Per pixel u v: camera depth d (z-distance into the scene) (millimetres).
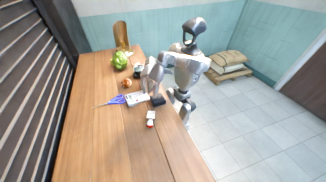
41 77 783
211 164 1344
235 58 2134
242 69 2396
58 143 782
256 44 2241
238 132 1596
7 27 607
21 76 630
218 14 2229
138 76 965
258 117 1746
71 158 560
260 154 1402
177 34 2240
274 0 1856
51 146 709
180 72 882
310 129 1597
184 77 876
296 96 1893
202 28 679
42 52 838
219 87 2207
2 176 437
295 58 1790
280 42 1908
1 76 524
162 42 2253
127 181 493
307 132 1570
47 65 880
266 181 1225
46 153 667
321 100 1656
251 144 1484
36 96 699
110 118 707
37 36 846
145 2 1762
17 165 502
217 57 2242
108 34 1885
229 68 2231
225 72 2269
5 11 635
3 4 631
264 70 2220
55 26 1074
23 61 669
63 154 574
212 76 2285
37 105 674
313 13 1533
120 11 1740
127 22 1857
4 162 457
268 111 1813
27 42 736
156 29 2062
